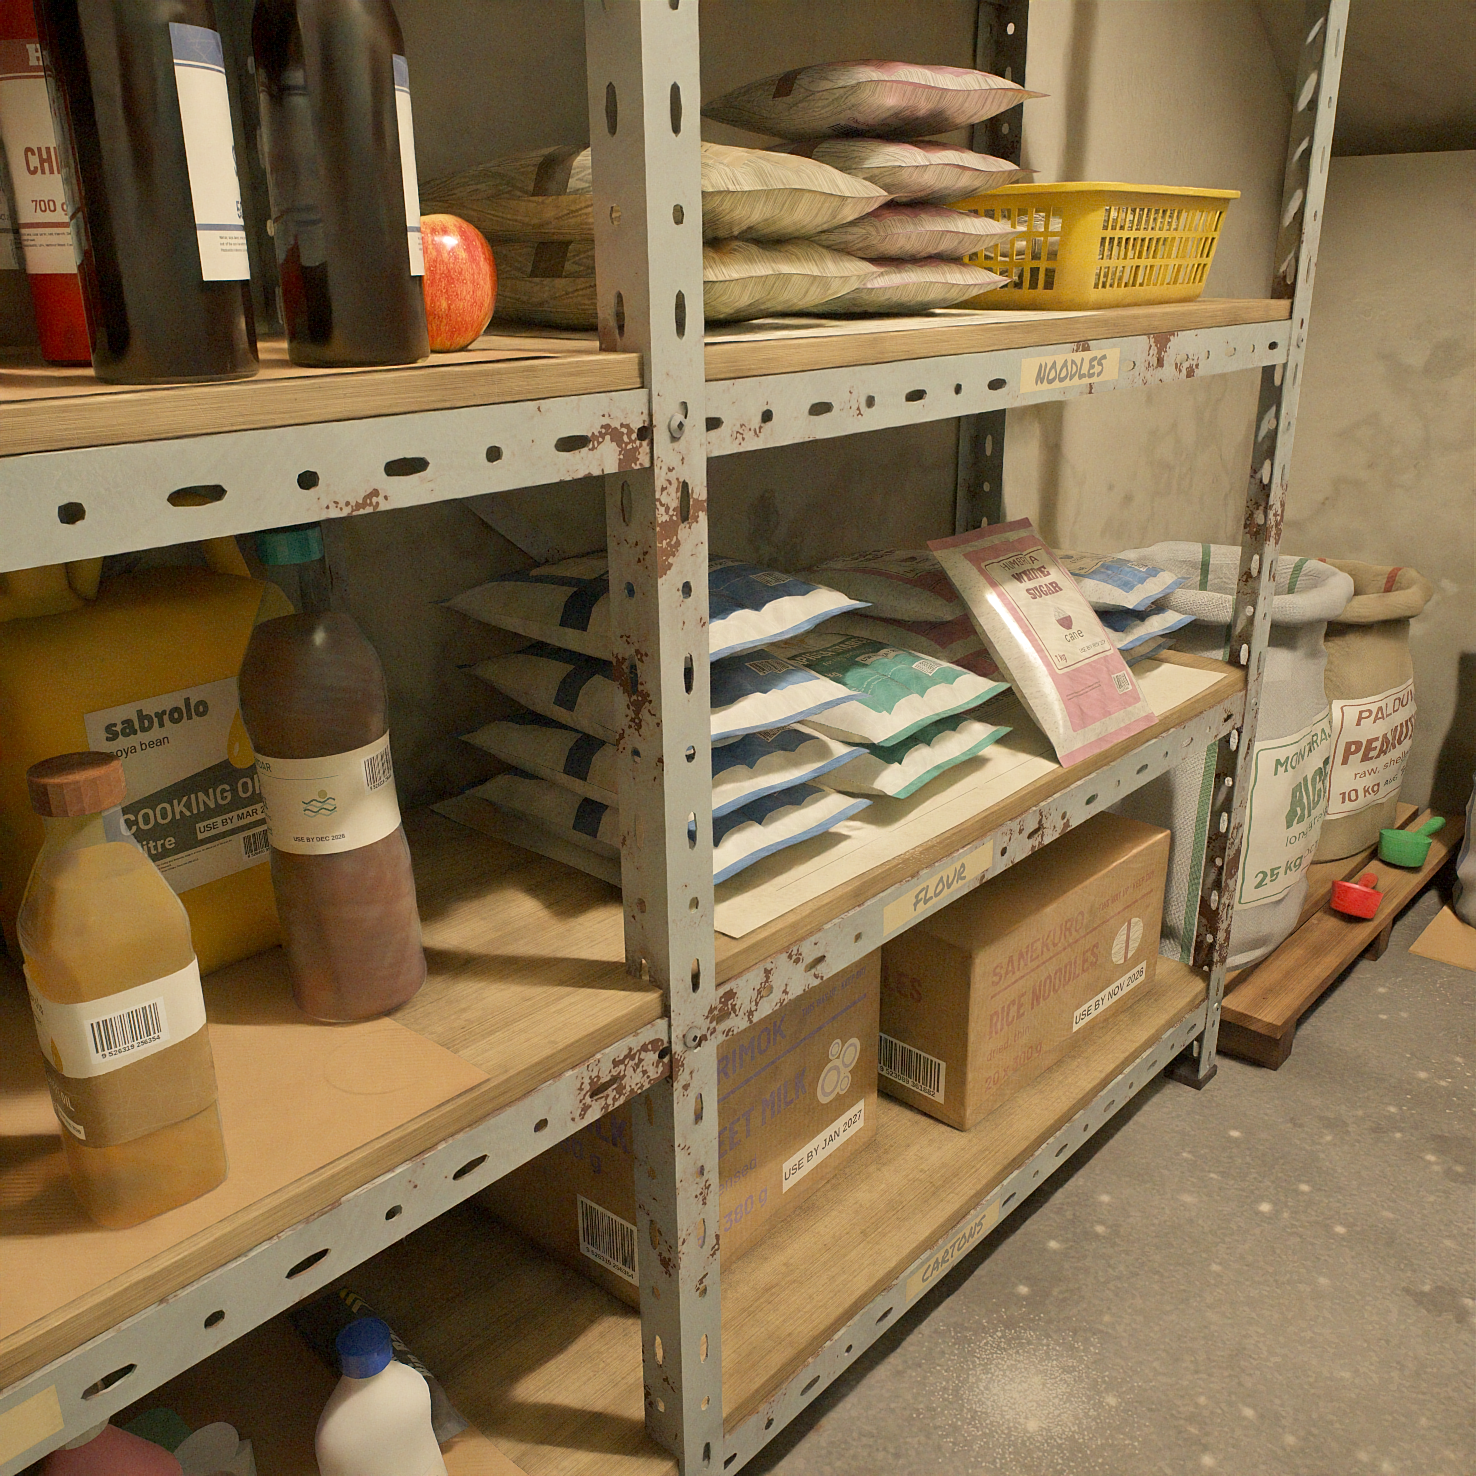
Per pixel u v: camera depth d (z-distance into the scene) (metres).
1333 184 2.097
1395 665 1.989
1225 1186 1.453
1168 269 1.240
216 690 0.815
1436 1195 1.436
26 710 0.748
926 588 1.269
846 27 1.317
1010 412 1.692
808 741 1.003
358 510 0.597
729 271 0.813
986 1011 1.291
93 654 0.751
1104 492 1.925
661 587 0.747
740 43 1.218
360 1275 1.141
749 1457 1.031
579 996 0.831
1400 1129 1.544
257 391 0.554
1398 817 2.186
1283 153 2.119
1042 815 1.160
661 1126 0.874
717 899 0.952
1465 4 1.802
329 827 0.757
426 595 1.096
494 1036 0.789
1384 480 2.158
